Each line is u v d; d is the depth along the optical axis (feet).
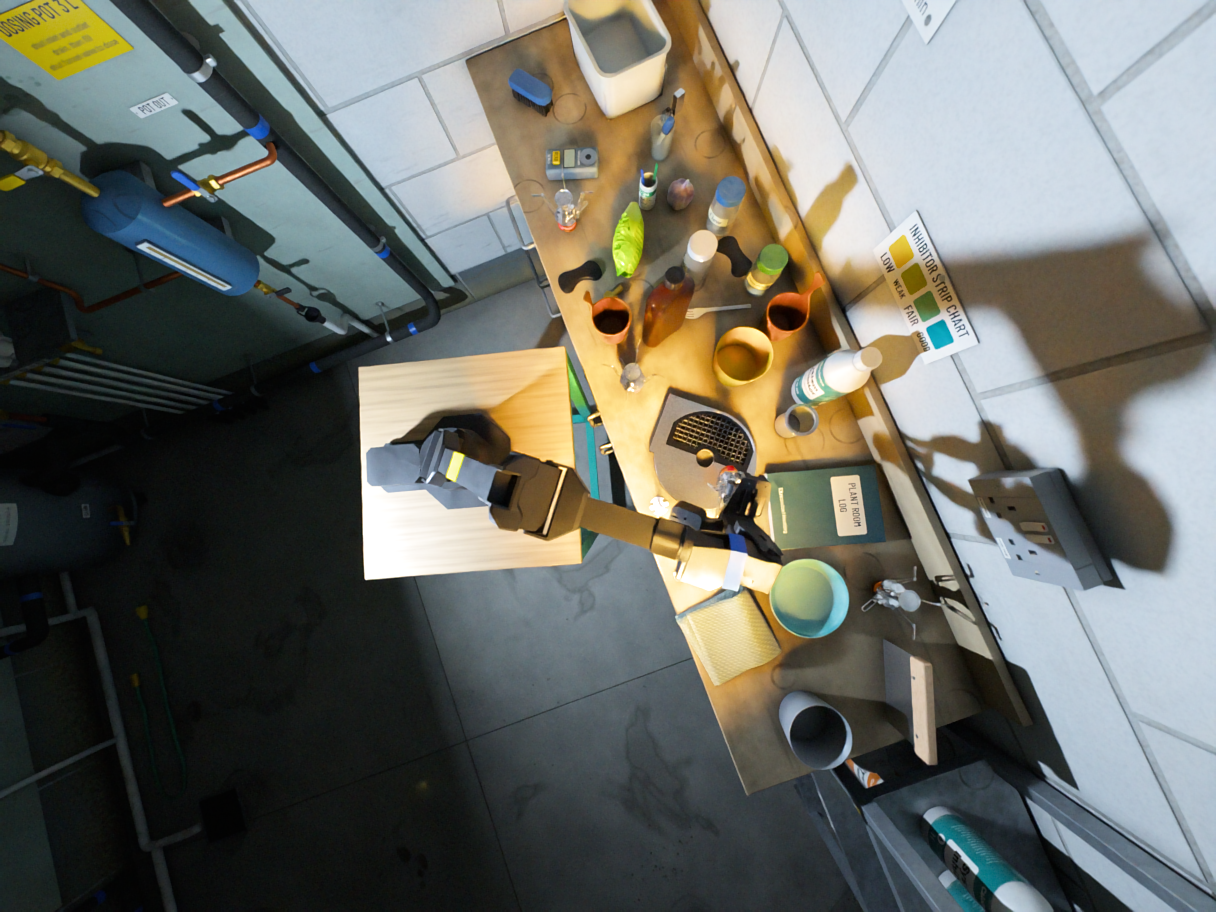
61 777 5.165
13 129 2.389
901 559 2.461
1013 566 1.763
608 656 5.356
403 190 3.762
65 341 3.302
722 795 5.129
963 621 2.281
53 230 2.971
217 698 5.613
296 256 3.950
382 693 5.487
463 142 3.529
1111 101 1.083
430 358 5.859
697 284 2.683
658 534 1.578
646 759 5.219
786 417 2.350
